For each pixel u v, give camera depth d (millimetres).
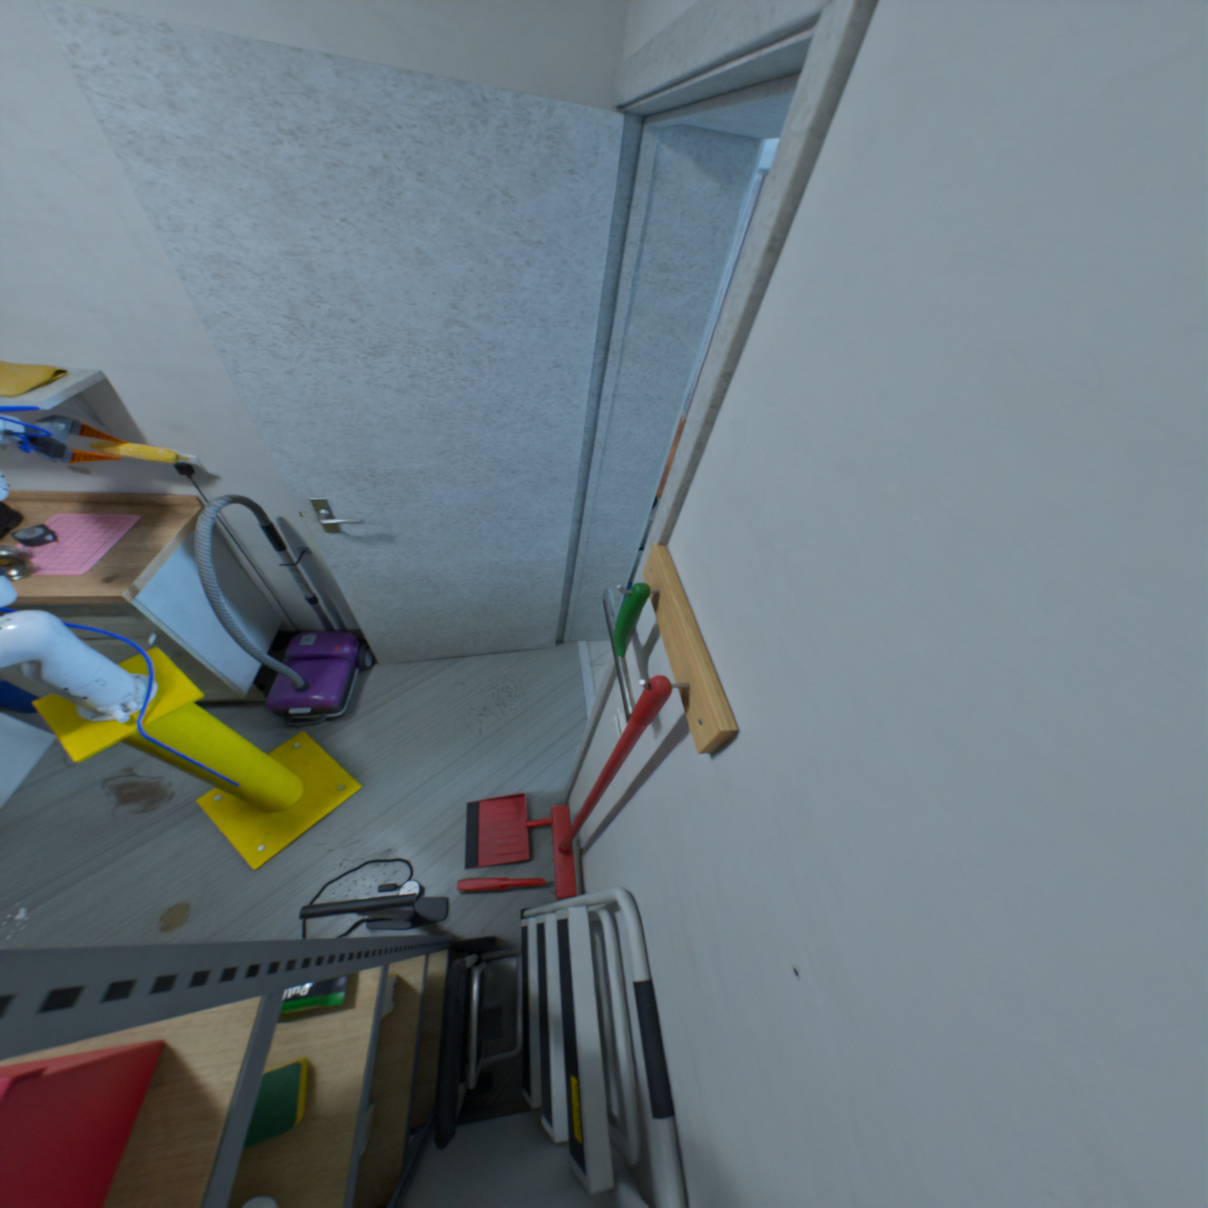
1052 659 162
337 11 729
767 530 346
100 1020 212
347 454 1194
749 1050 376
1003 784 179
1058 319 160
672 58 510
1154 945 137
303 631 2074
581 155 817
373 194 803
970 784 192
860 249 251
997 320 180
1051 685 163
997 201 180
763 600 352
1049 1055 164
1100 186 148
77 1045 326
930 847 211
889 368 232
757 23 335
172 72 656
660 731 605
